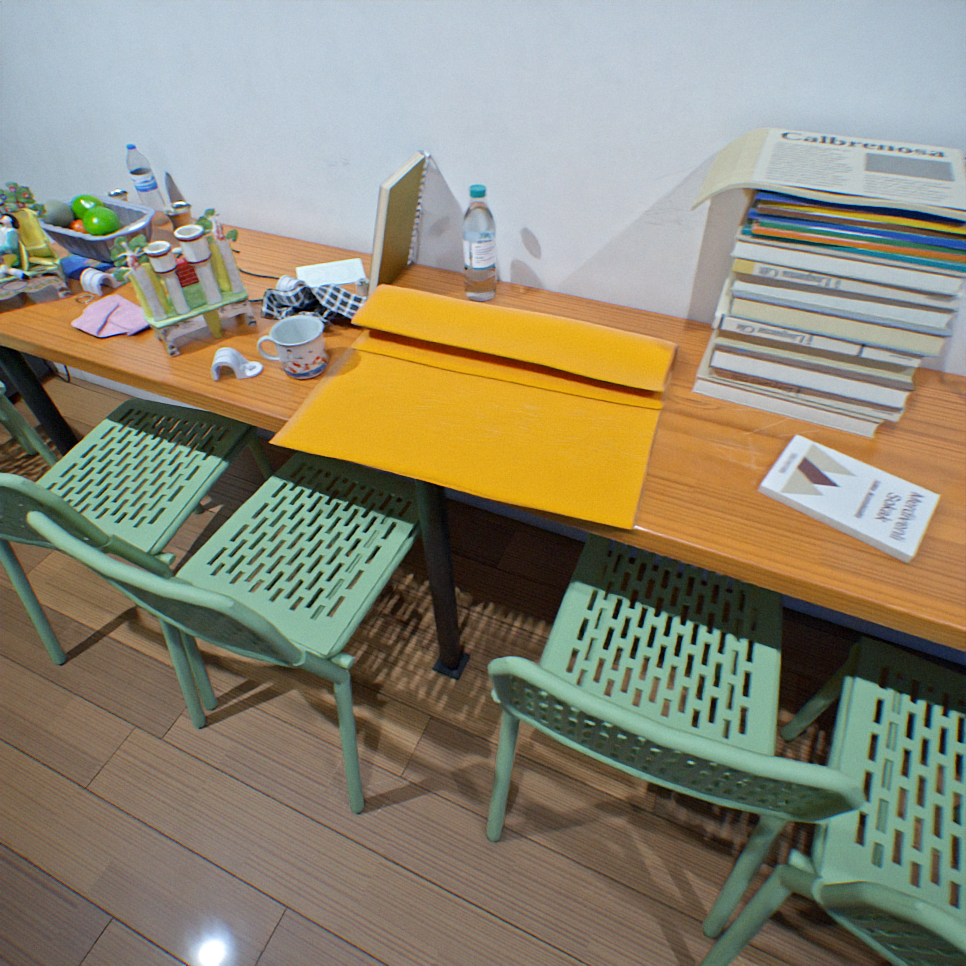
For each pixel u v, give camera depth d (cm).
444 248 134.0
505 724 103.8
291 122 128.9
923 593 77.7
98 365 115.9
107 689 150.5
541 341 109.6
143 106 141.6
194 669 137.8
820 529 85.0
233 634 88.5
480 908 118.9
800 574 80.0
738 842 125.6
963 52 81.8
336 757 138.5
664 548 86.1
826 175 80.9
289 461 139.2
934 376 107.6
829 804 69.4
